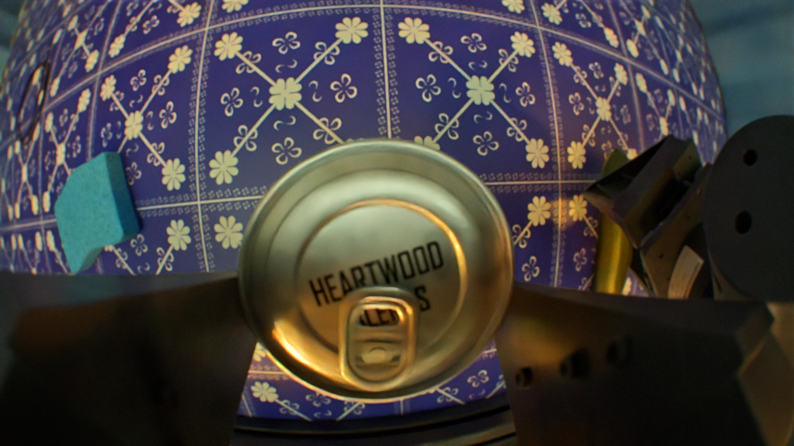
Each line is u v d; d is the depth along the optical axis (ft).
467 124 0.622
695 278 0.258
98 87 0.485
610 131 0.673
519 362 0.227
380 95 0.595
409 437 0.590
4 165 0.379
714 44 0.683
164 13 0.494
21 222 0.447
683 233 0.303
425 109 0.608
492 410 0.661
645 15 0.660
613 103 0.666
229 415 0.186
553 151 0.654
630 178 0.490
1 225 0.398
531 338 0.215
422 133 0.613
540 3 0.608
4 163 0.377
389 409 0.680
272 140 0.579
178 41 0.516
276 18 0.546
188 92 0.540
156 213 0.560
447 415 0.661
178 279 0.174
